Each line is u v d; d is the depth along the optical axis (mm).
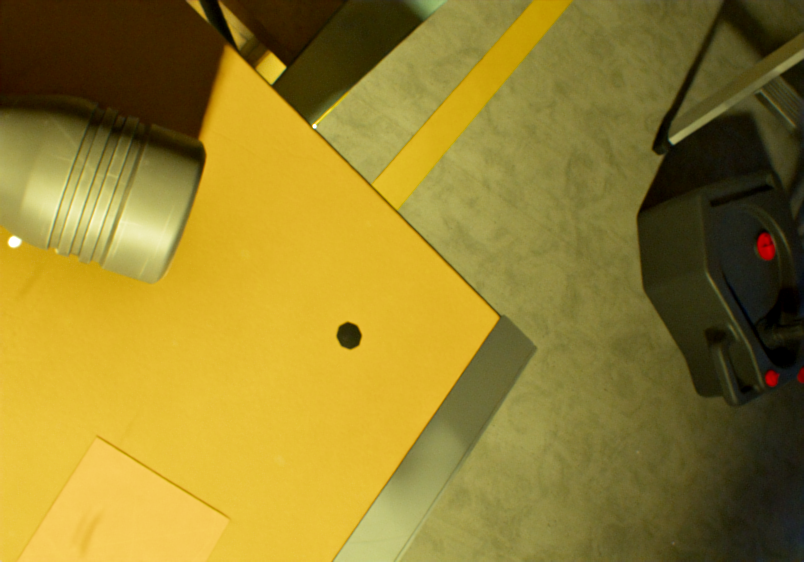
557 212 1534
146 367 249
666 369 1592
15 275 235
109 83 260
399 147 1395
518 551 1356
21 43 248
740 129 1851
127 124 219
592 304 1532
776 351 1570
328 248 286
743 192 1564
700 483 1581
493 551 1334
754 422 1688
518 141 1522
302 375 272
